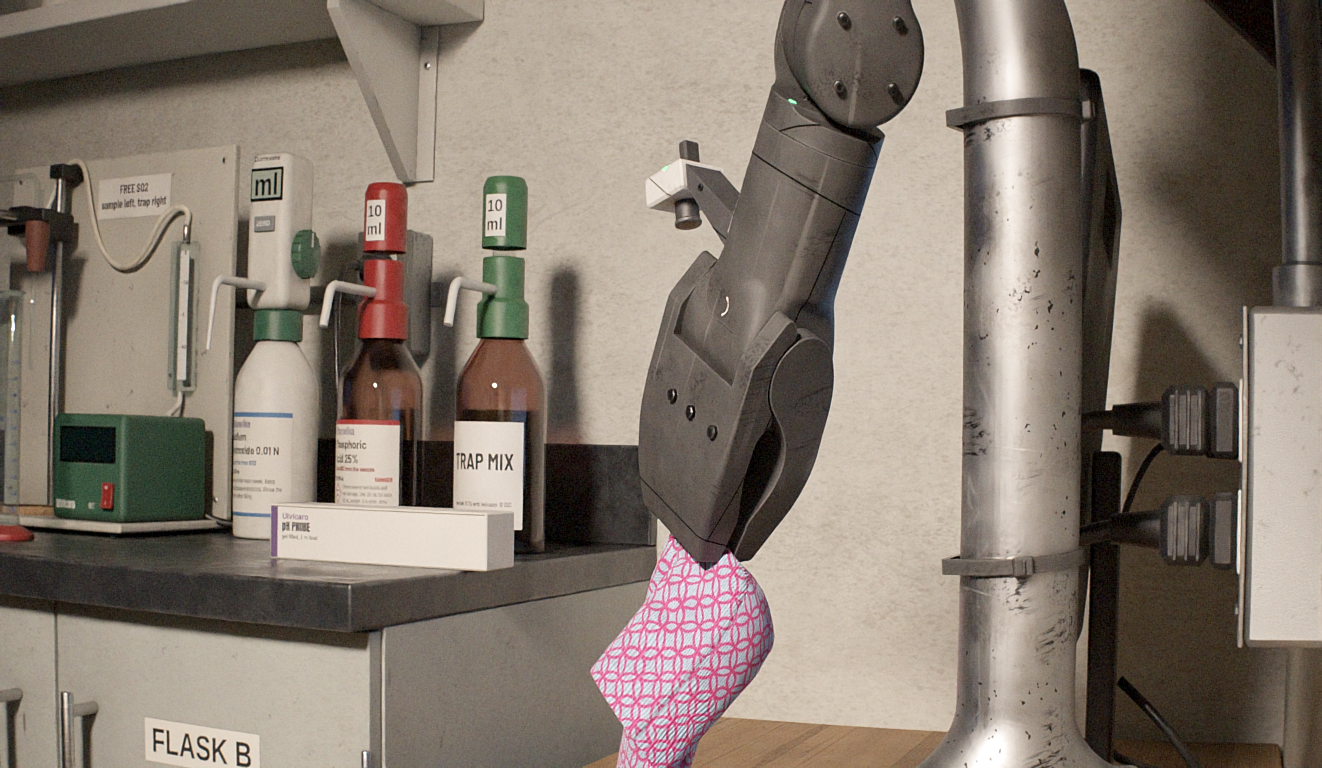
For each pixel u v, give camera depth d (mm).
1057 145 565
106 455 1558
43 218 1651
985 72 572
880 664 1639
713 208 935
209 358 1719
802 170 822
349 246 1875
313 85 1900
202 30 1831
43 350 1811
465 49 1827
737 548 884
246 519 1613
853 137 821
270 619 1169
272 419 1610
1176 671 1531
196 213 1731
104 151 2019
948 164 1626
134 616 1254
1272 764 1381
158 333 1746
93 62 1967
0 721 1311
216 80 1954
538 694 1448
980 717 567
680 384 873
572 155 1775
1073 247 569
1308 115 632
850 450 1656
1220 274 1525
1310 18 633
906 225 1641
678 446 872
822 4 793
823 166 820
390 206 1587
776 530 1682
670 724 863
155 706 1245
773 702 1678
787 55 845
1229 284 1522
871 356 1651
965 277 583
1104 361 1233
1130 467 1554
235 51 1945
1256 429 613
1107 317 1217
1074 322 569
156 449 1601
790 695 1672
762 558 1687
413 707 1231
